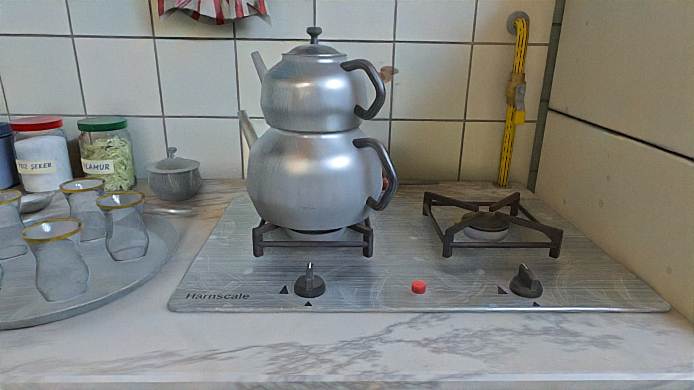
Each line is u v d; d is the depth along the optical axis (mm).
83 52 868
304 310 501
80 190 614
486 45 882
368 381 411
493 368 423
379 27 866
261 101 595
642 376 419
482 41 879
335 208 576
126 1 840
